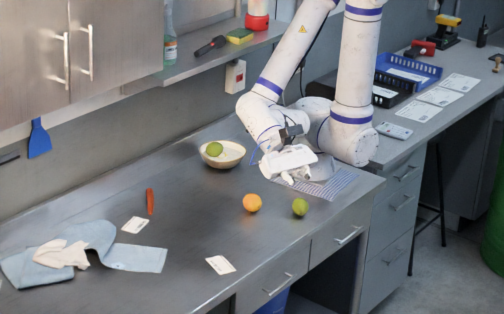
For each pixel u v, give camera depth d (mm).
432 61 5012
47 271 3028
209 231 3339
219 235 3319
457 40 5303
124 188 3564
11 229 3150
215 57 3415
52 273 3002
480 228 5269
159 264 3129
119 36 2843
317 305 4181
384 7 4886
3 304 2888
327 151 3595
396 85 4623
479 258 4987
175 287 3021
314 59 4478
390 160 3934
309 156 3152
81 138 3347
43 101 2673
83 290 2978
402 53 5096
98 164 3463
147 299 2954
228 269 3129
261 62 4121
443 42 5186
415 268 4865
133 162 3561
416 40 5080
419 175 4305
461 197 5135
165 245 3241
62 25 2642
